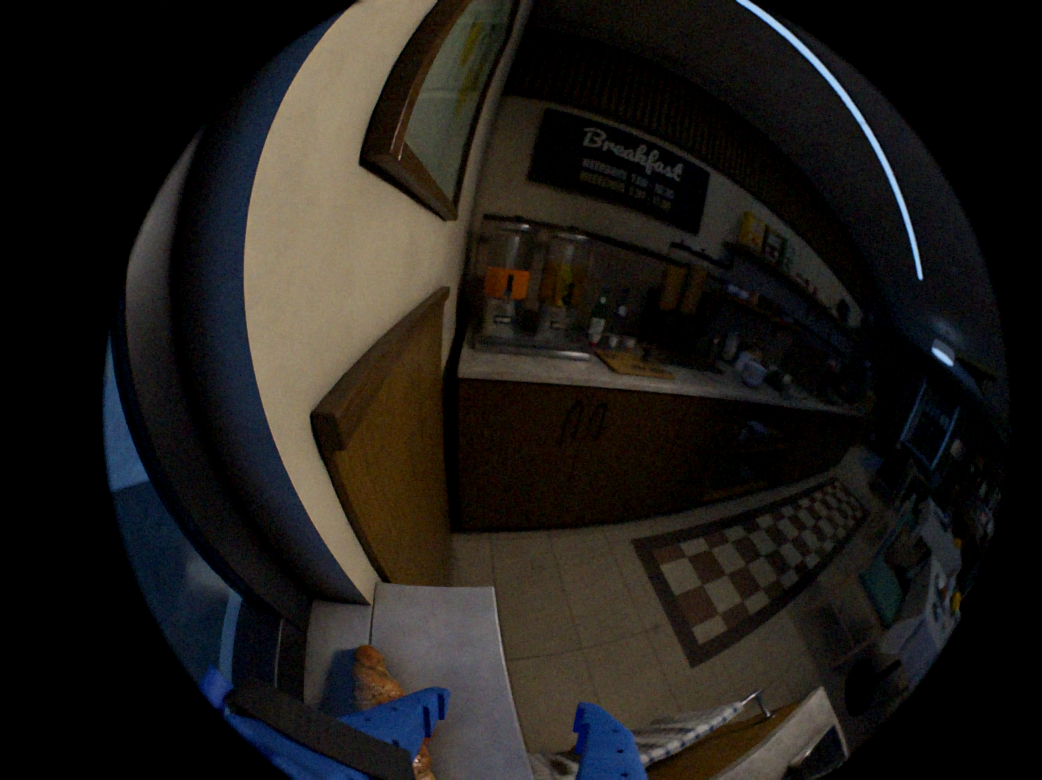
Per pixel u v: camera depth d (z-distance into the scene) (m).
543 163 1.030
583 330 1.563
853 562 1.217
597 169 1.088
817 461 2.063
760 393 1.318
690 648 0.882
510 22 0.166
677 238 1.384
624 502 1.380
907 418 3.036
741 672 0.719
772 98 0.554
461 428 0.945
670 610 1.072
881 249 1.257
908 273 1.086
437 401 0.734
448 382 1.140
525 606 1.029
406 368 0.362
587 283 1.425
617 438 1.133
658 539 1.476
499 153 0.973
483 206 1.112
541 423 1.010
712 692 0.658
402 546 0.320
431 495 0.628
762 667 0.712
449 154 0.319
